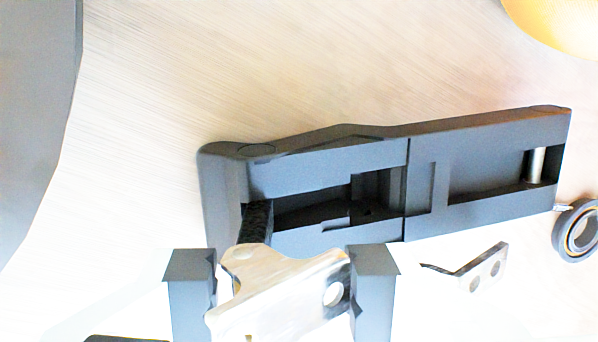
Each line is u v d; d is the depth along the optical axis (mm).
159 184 147
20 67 81
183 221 154
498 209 168
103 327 82
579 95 199
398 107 168
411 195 156
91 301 153
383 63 160
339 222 150
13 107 83
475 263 150
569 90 196
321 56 151
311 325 102
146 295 91
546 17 146
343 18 149
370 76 160
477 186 168
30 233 138
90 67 128
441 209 159
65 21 83
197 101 142
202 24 134
